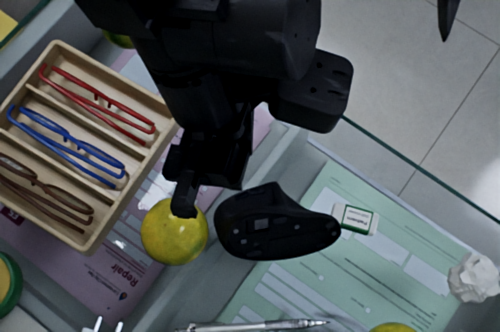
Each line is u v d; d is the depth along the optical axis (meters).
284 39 0.333
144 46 0.379
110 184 0.638
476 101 1.640
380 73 1.663
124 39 0.664
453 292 0.601
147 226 0.586
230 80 0.418
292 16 0.338
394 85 1.652
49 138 0.636
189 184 0.430
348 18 1.717
